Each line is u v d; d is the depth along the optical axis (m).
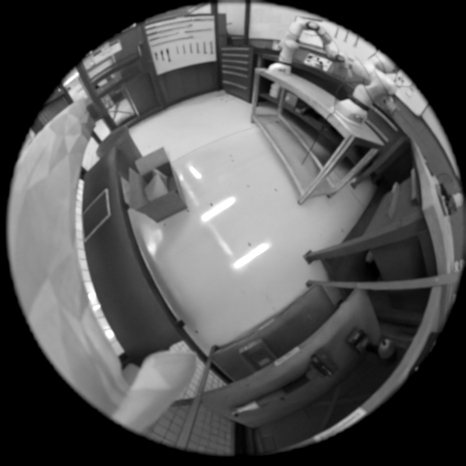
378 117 0.445
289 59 0.473
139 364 0.254
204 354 0.700
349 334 0.337
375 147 0.422
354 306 0.374
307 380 0.246
